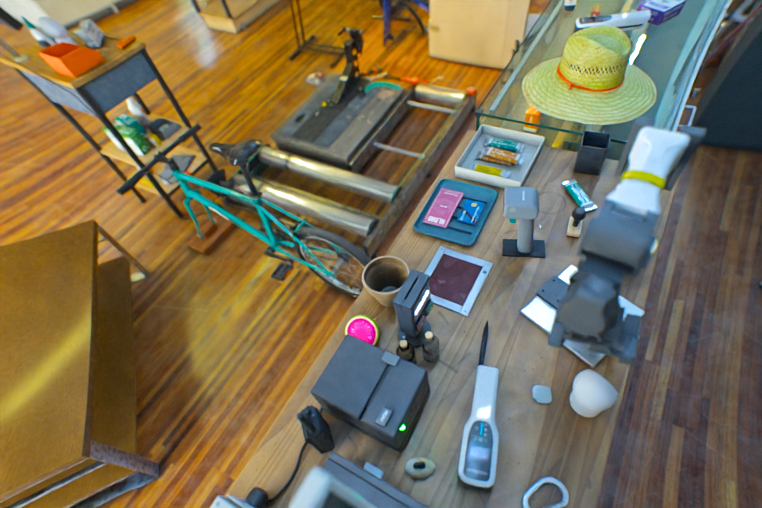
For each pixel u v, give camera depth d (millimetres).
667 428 1692
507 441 842
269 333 2156
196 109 3470
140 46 2197
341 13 4171
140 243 2646
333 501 483
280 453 881
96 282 1939
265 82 3591
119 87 2185
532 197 955
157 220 2750
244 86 3593
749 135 2431
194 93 3620
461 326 998
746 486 1580
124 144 2283
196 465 1823
